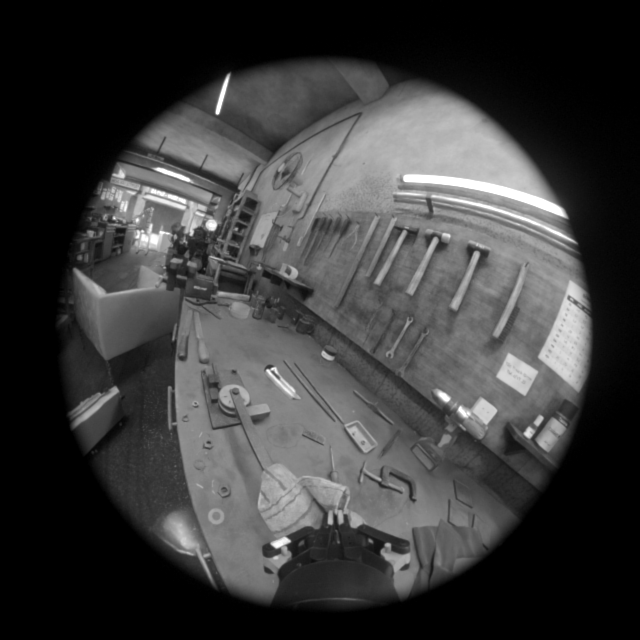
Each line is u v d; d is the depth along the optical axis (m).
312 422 0.408
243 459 0.240
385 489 0.283
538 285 0.270
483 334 0.412
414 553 0.144
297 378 0.554
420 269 0.529
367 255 0.754
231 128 1.634
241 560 0.095
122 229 2.156
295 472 0.262
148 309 0.798
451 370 0.481
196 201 5.054
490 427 0.354
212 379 0.322
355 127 0.883
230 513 0.148
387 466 0.335
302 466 0.281
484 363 0.402
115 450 0.390
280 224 1.500
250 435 0.247
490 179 0.347
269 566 0.058
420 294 0.578
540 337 0.269
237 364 0.473
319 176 1.144
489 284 0.397
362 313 0.757
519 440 0.230
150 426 0.654
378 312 0.701
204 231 4.176
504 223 0.327
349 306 0.810
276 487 0.179
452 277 0.491
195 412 0.266
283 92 0.917
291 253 1.280
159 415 0.754
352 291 0.804
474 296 0.436
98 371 0.596
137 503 0.289
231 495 0.173
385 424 0.523
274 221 1.595
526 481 0.216
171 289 0.575
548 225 0.219
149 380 0.896
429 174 0.540
